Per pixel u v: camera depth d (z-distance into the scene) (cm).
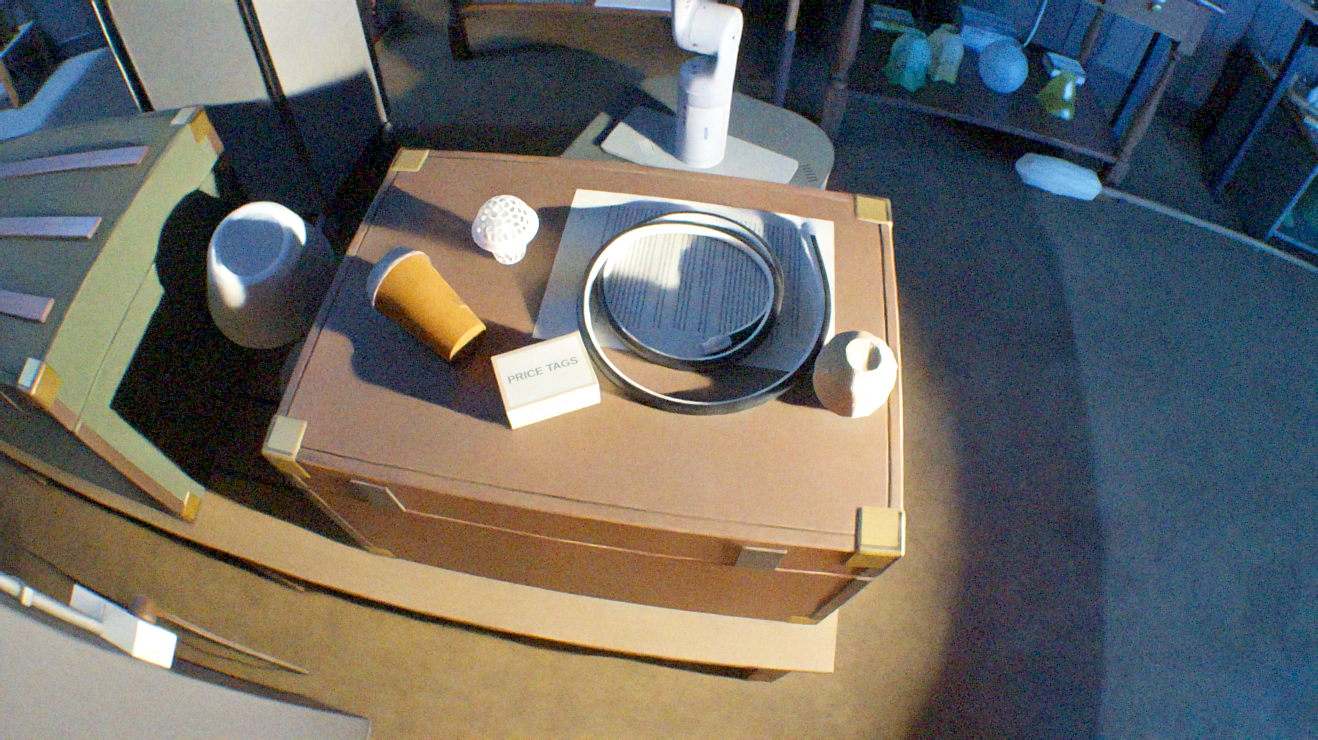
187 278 83.6
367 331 68.8
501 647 110.9
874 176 173.3
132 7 93.2
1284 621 109.3
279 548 89.5
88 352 63.4
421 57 197.1
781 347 69.6
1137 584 117.7
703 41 102.6
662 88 141.3
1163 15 118.2
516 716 104.6
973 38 179.2
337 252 154.1
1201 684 104.2
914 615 116.0
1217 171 196.1
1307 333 158.0
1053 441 135.1
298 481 66.4
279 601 111.0
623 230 73.8
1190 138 205.4
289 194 143.4
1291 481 129.6
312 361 66.6
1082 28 190.1
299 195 143.4
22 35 190.4
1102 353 147.9
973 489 129.1
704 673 110.3
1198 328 154.5
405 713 103.0
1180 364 147.6
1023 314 152.5
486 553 77.1
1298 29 147.3
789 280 74.0
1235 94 177.7
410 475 60.9
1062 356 146.8
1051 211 172.3
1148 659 108.8
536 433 63.8
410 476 60.9
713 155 124.8
